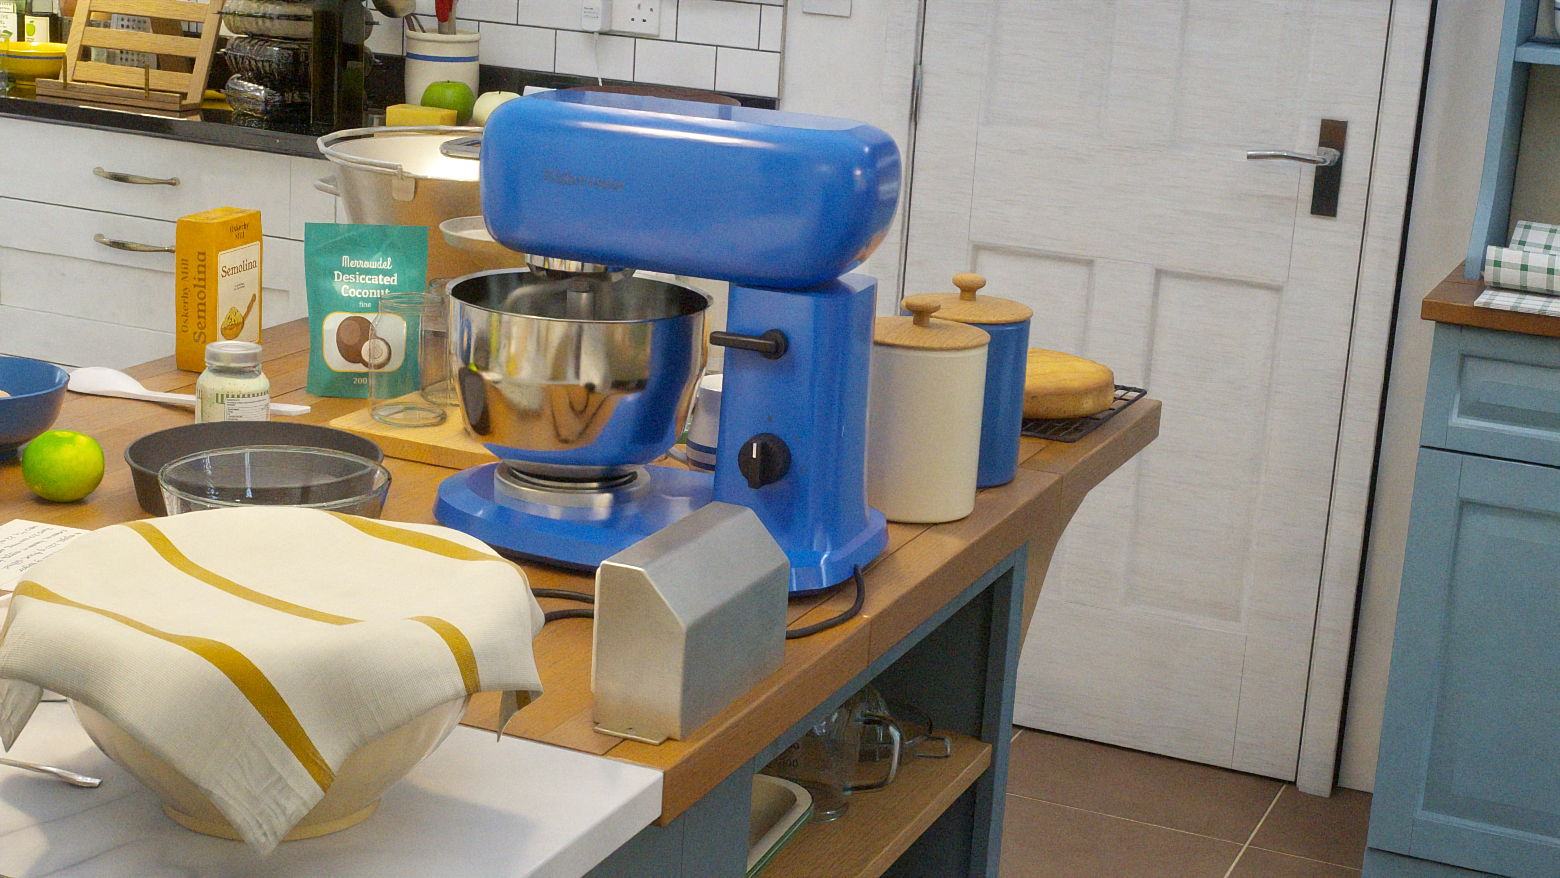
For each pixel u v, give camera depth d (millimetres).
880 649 1847
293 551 1470
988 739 2302
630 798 1465
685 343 1890
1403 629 3477
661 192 1826
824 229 1794
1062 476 2249
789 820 1960
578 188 1849
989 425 2163
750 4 4153
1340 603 3914
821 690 1741
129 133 4283
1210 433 3961
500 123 1873
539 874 1366
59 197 4364
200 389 2114
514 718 1574
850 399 1859
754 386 1841
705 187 1813
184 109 4297
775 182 1795
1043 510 2204
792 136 1794
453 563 1447
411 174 2478
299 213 4172
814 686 1727
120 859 1336
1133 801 3921
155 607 1370
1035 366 2422
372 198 2522
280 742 1261
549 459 1887
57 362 4442
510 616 1372
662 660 1545
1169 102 3873
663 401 1890
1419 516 3435
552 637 1728
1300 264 3843
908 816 2123
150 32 4517
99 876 1314
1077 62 3921
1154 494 4022
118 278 4359
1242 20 3805
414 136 2747
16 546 1849
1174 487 4003
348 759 1322
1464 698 3464
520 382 1857
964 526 2063
